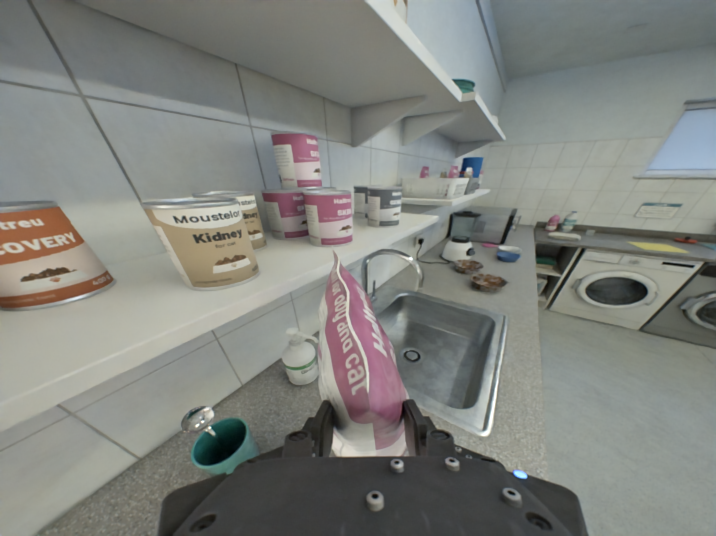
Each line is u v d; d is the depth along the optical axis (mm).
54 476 331
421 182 826
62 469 336
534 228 2398
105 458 377
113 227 301
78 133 255
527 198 2354
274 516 57
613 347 1734
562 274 2009
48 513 339
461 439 451
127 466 410
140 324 180
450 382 737
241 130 390
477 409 507
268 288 239
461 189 890
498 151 2288
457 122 869
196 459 349
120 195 297
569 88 1860
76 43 237
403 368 790
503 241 1699
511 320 824
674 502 909
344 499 62
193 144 342
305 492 65
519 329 775
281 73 381
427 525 54
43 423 305
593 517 869
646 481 972
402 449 197
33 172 240
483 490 66
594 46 1503
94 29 243
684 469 1011
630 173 1914
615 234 2119
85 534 331
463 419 486
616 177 1966
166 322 183
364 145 672
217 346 482
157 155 314
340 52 317
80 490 363
